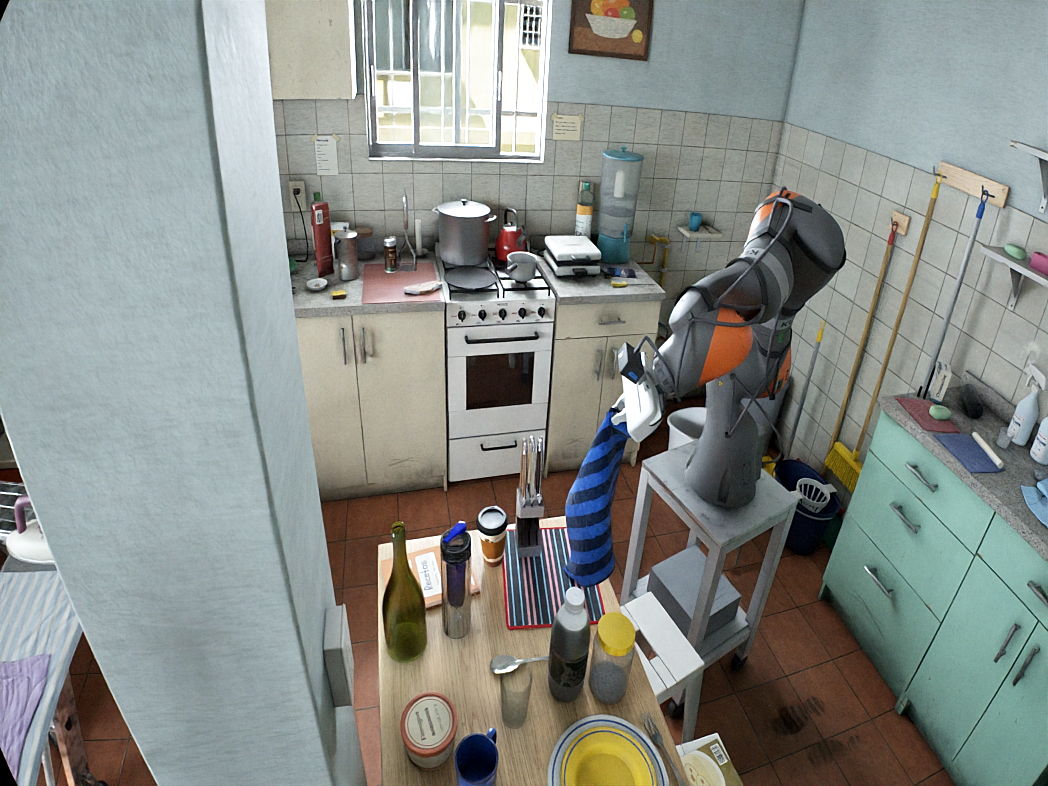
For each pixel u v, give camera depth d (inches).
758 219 49.88
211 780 26.63
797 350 121.47
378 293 91.27
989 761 60.27
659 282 128.66
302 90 83.00
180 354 17.74
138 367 17.48
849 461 103.73
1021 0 65.28
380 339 91.74
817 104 110.02
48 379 16.66
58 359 16.53
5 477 83.67
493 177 108.42
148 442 18.61
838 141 105.15
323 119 95.79
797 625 89.44
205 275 16.99
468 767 39.54
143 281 16.47
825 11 104.94
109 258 15.88
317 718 26.73
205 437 19.17
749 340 42.73
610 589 54.08
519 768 39.96
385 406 97.03
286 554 22.71
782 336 57.17
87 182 14.83
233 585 22.06
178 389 18.19
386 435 99.44
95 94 14.00
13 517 51.59
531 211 113.33
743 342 42.44
